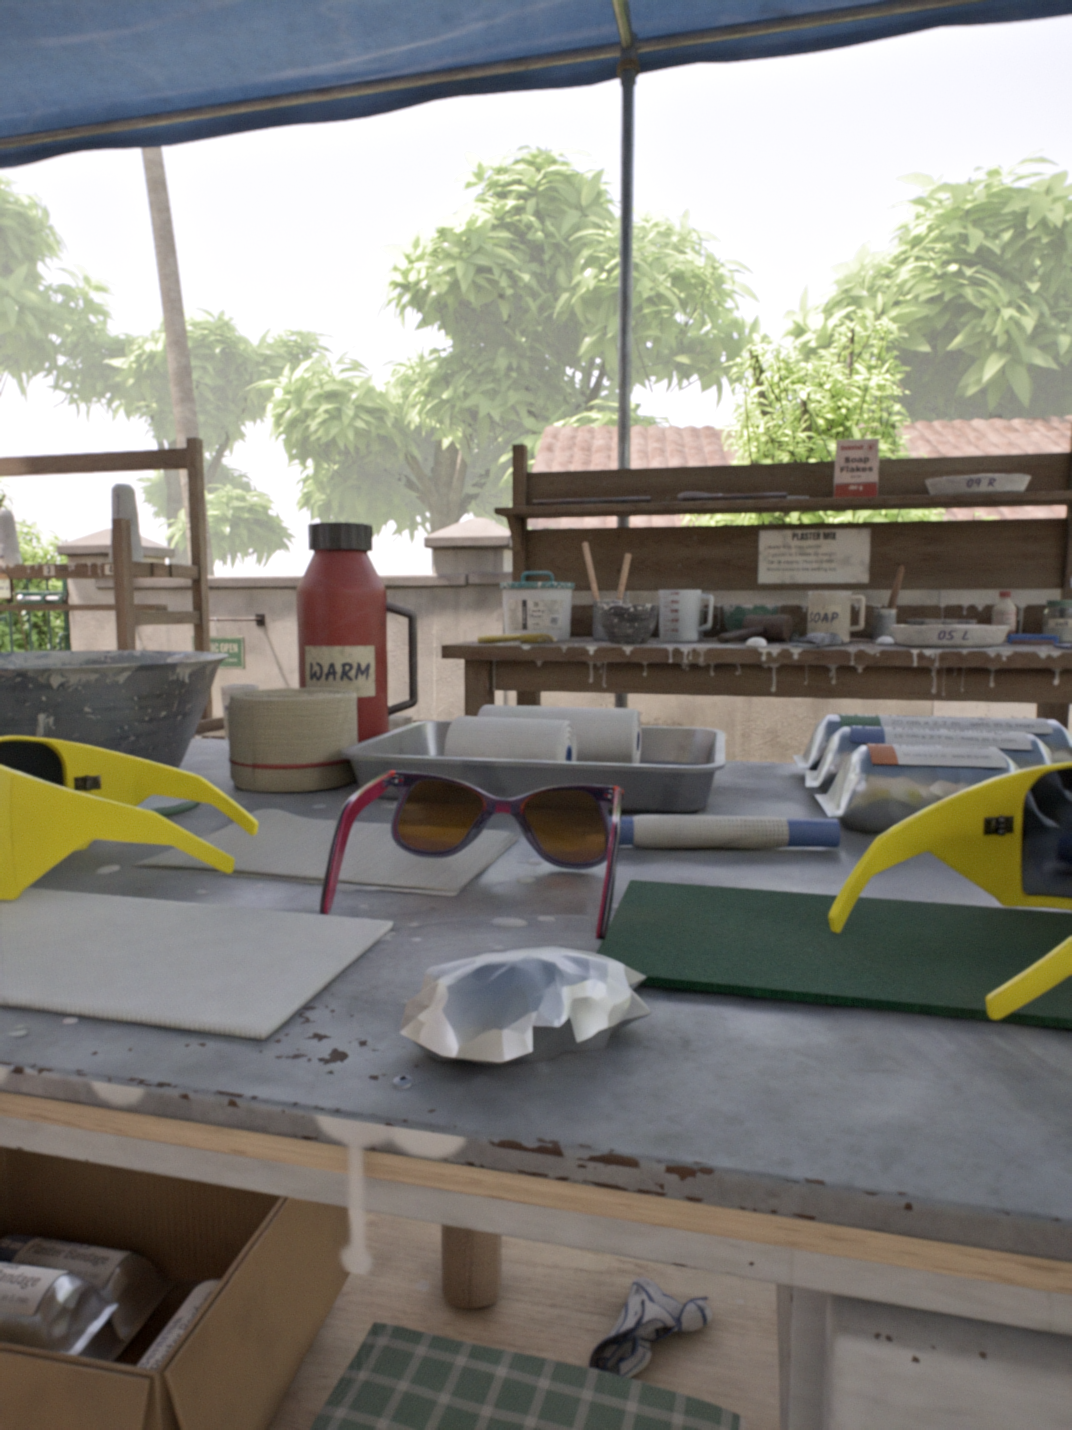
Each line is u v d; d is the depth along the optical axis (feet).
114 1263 2.755
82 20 8.579
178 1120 0.973
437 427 60.266
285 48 8.842
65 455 10.163
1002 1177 0.814
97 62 9.120
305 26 8.534
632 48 8.542
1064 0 7.855
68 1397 1.965
